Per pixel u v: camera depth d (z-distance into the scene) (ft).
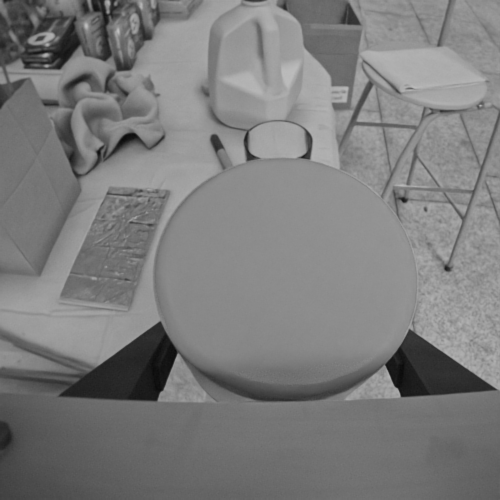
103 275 1.848
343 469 0.169
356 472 0.167
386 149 6.510
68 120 2.218
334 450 0.179
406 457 0.176
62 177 1.920
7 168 1.487
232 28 1.981
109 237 1.972
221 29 2.004
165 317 0.290
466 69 3.417
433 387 0.330
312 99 2.793
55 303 1.753
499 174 6.476
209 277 0.303
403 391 0.391
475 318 4.917
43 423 0.175
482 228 5.752
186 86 2.781
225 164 2.281
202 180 2.260
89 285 1.811
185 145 2.415
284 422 0.196
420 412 0.206
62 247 1.927
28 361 1.583
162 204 2.120
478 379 0.343
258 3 1.951
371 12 9.756
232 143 2.455
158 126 2.377
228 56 2.097
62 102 2.233
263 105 2.274
